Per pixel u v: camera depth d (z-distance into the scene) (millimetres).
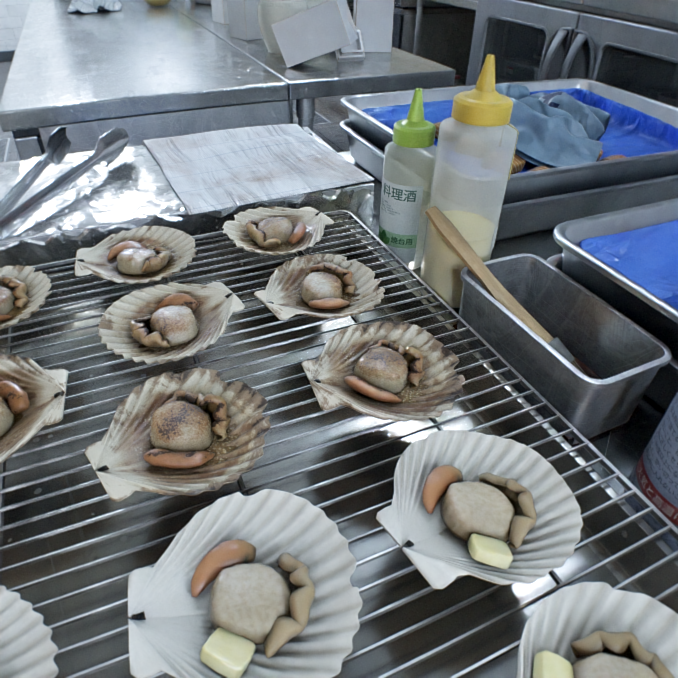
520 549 254
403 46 3387
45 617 268
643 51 1708
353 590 229
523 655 207
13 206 514
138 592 223
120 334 375
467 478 292
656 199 662
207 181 576
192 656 209
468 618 273
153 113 1105
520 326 365
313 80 1203
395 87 1292
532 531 262
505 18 2233
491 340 406
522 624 271
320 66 1322
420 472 286
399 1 3260
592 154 657
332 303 396
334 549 247
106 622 267
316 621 226
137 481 271
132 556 296
